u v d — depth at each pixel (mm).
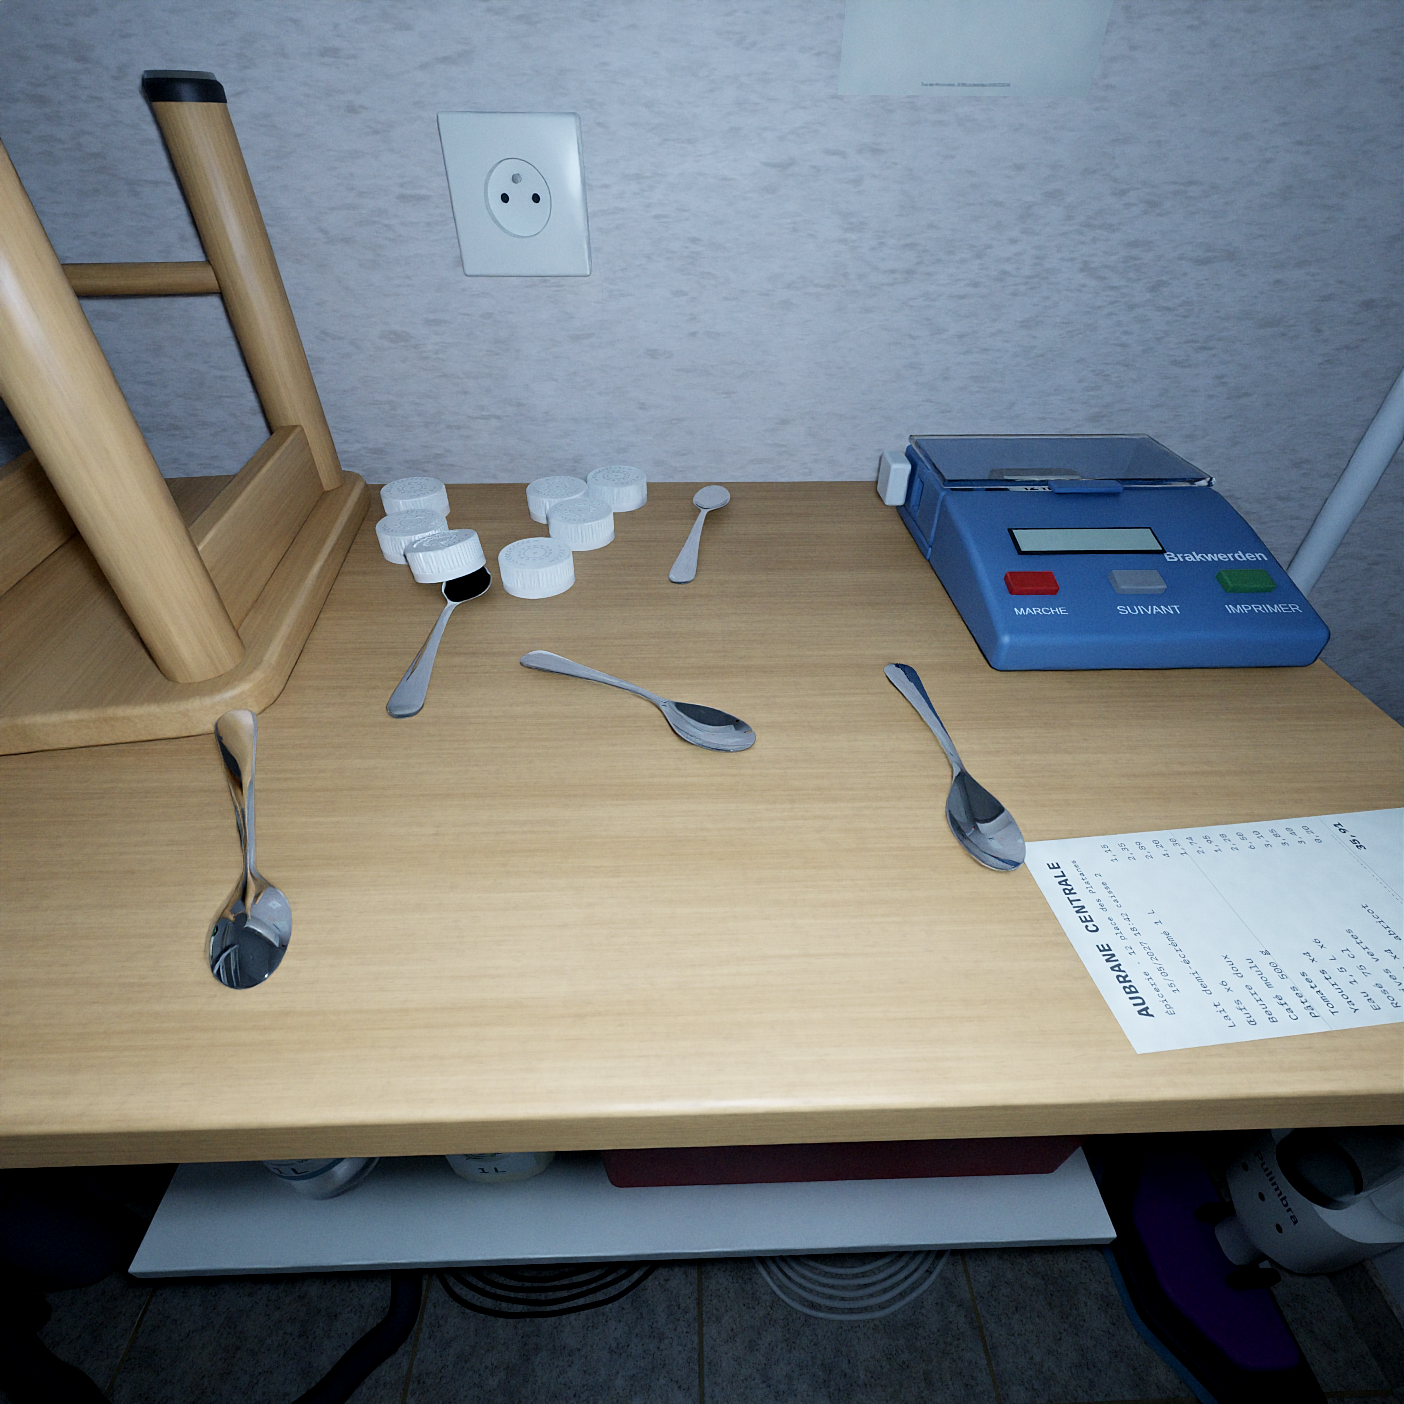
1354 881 260
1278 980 229
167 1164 762
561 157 421
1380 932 244
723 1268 894
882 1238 556
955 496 408
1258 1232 764
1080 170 442
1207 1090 204
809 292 479
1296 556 549
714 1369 821
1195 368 517
